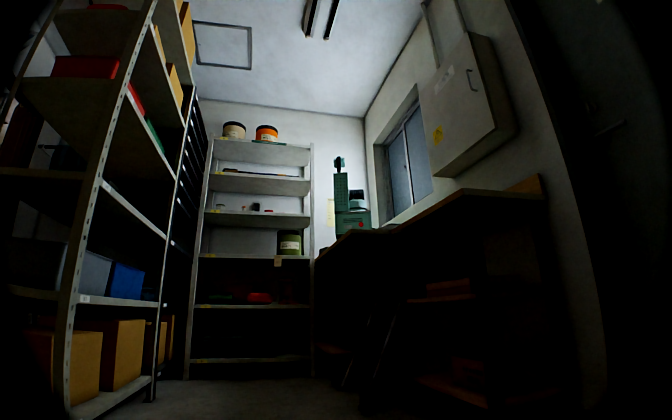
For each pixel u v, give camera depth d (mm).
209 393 1602
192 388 1687
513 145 1319
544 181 1148
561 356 929
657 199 815
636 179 895
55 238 2288
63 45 2216
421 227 1443
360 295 1453
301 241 2803
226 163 2889
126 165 1555
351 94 3071
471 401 920
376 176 3006
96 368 981
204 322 2381
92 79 964
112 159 1484
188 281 2457
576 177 1006
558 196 1081
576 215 1002
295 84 2912
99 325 1120
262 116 3159
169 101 1630
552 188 1110
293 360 2080
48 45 2166
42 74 2166
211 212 2298
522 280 1221
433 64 2031
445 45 1890
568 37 1162
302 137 3187
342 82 2902
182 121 1823
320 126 3288
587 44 1074
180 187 1931
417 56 2263
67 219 1242
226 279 2537
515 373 931
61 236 2307
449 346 1668
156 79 1460
